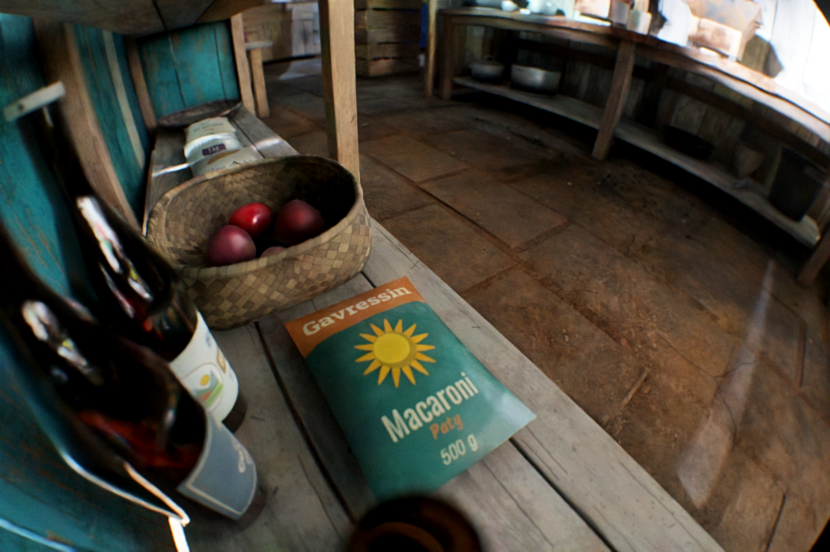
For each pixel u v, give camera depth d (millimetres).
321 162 472
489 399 259
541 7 1322
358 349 286
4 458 97
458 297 400
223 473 160
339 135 559
